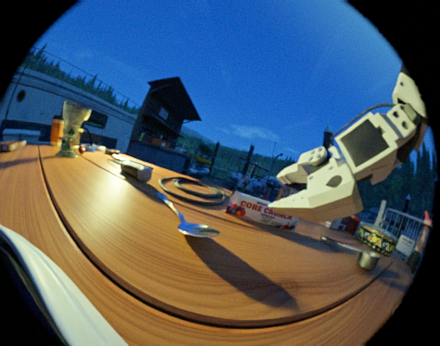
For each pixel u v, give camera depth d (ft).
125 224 0.255
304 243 0.424
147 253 0.200
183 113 8.353
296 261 0.281
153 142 5.200
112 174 0.585
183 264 0.209
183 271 0.190
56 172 0.234
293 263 0.270
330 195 0.166
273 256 0.306
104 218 0.228
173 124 7.697
